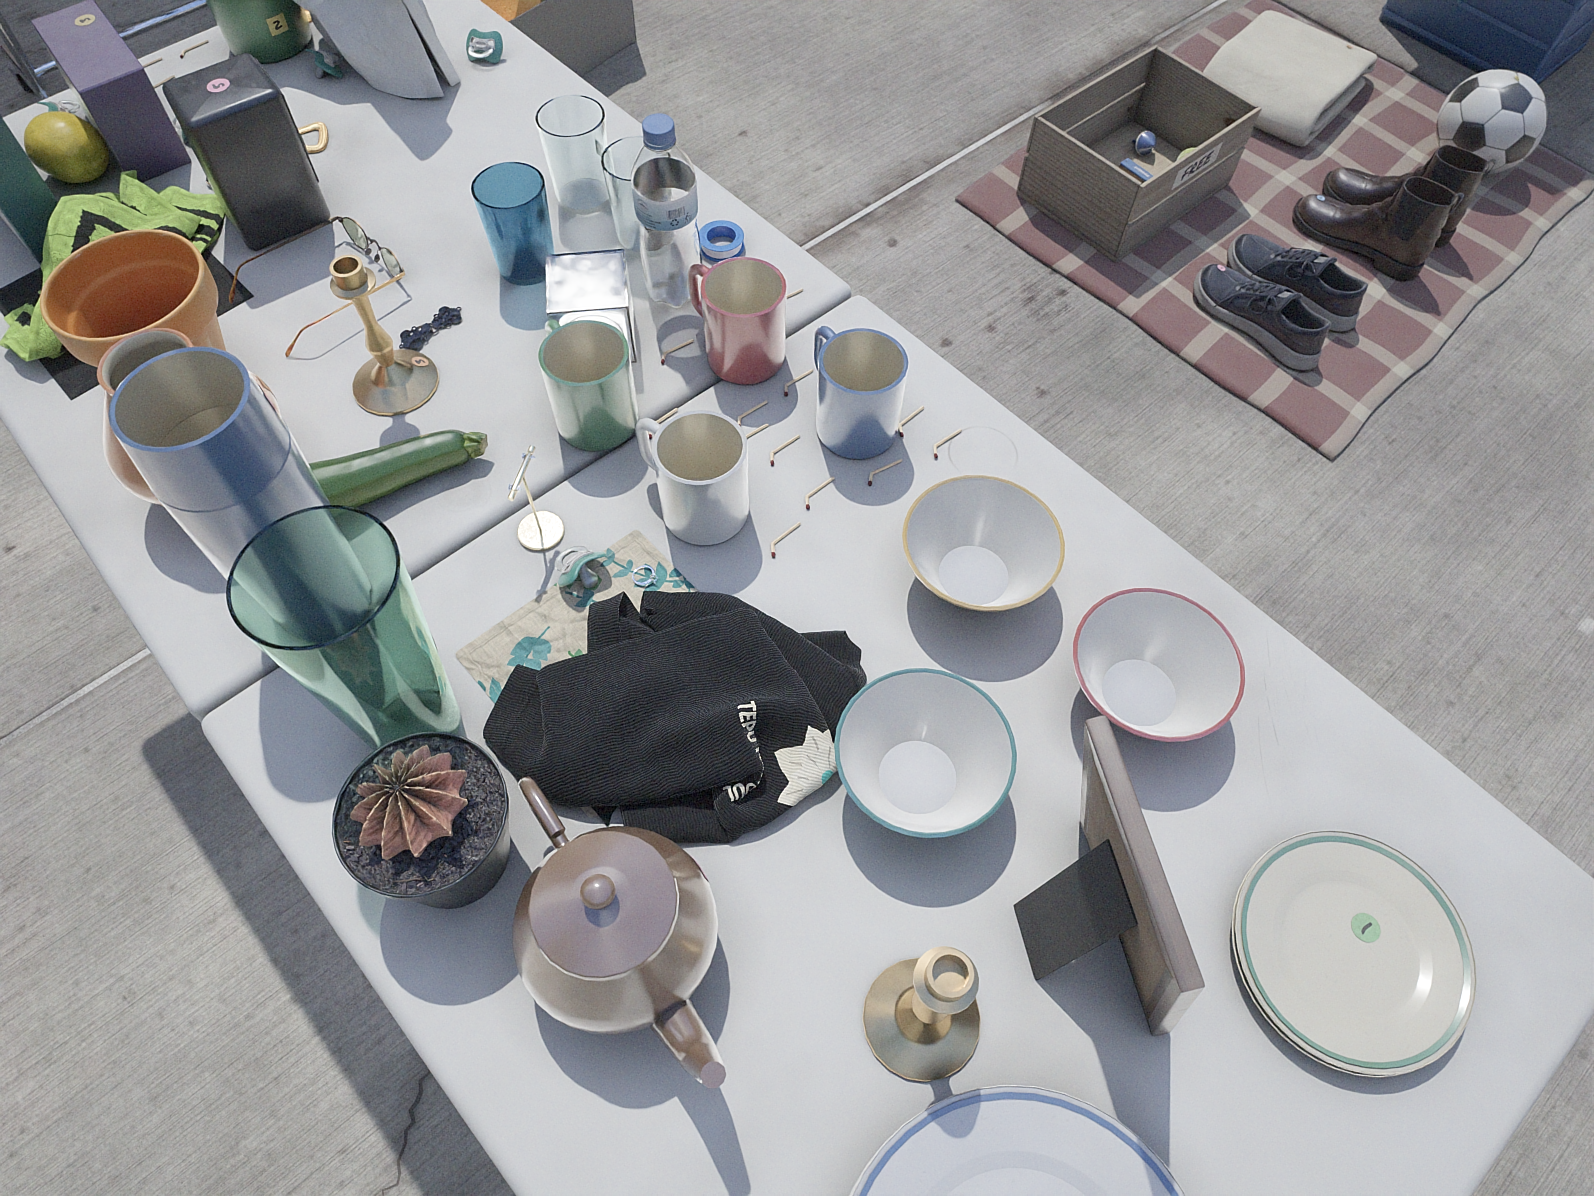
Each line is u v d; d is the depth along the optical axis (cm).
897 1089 74.5
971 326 213.9
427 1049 75.1
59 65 114.0
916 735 87.0
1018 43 264.0
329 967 148.6
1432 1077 75.5
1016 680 91.0
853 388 104.6
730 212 120.0
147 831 157.7
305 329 109.6
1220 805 85.7
